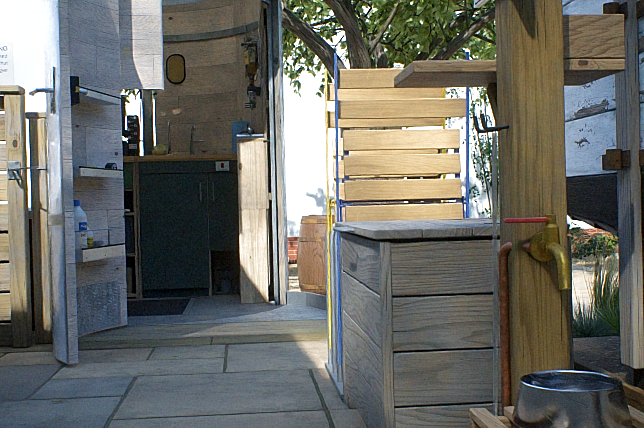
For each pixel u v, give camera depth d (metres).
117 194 4.089
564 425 1.226
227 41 5.732
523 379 1.337
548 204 1.410
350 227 2.123
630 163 1.858
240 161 5.013
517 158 1.405
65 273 3.126
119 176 3.958
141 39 4.224
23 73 4.135
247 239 5.023
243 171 5.015
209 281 5.445
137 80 4.221
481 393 1.778
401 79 1.587
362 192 2.546
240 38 5.655
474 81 1.604
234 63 5.700
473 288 1.774
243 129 5.477
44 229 3.691
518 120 1.404
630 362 1.886
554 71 1.408
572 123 2.251
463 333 1.773
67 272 3.125
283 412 2.400
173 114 5.885
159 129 5.889
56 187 3.187
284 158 4.968
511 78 1.407
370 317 1.926
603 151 2.062
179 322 4.274
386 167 2.555
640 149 1.870
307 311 4.577
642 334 1.870
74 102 3.173
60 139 3.127
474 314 1.775
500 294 1.447
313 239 8.139
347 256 2.327
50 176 3.267
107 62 4.044
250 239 5.024
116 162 4.086
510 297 1.441
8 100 3.584
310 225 8.187
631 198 1.865
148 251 5.407
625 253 1.896
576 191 2.233
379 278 1.769
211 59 5.803
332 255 2.813
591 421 1.221
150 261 5.409
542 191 1.409
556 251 1.325
